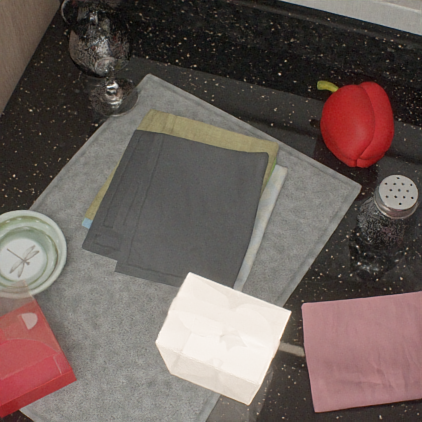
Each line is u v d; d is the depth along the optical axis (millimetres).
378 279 814
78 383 755
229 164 853
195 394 751
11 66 908
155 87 926
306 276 816
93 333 780
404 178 770
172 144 865
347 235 839
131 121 903
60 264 790
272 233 835
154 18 967
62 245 801
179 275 805
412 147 894
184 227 819
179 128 882
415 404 749
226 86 933
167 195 837
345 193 859
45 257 810
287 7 902
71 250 824
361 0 858
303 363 771
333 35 902
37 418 737
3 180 869
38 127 904
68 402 746
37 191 863
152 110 906
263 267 816
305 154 888
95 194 857
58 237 808
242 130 898
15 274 801
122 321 786
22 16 898
